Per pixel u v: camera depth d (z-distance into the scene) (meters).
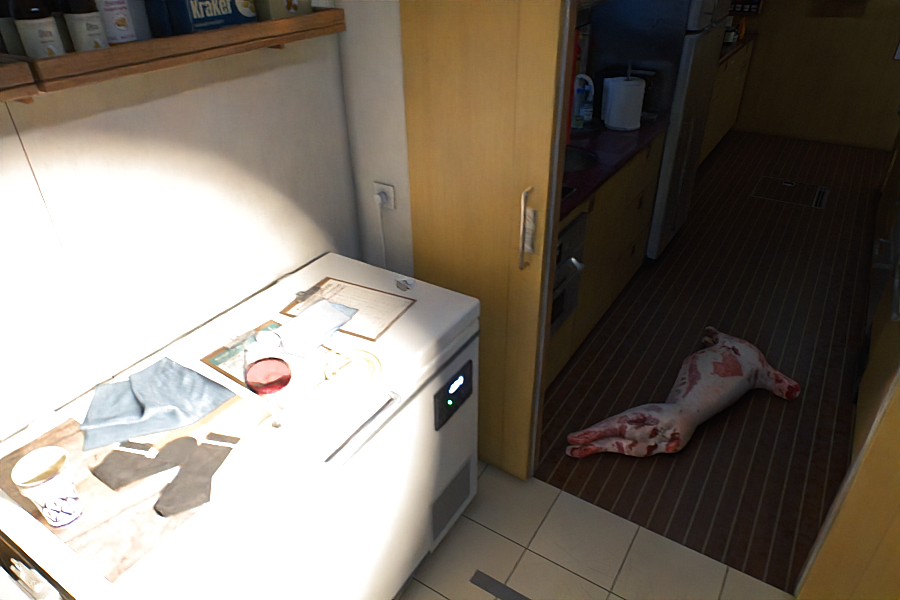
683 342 3.031
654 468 2.340
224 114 1.618
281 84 1.751
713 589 1.914
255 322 1.694
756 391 2.708
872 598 1.694
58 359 1.419
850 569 1.691
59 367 1.426
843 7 5.136
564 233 2.290
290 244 1.958
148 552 1.071
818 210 4.356
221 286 1.767
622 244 3.135
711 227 4.151
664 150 3.311
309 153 1.919
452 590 1.928
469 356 1.832
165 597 1.035
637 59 3.170
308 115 1.872
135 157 1.443
